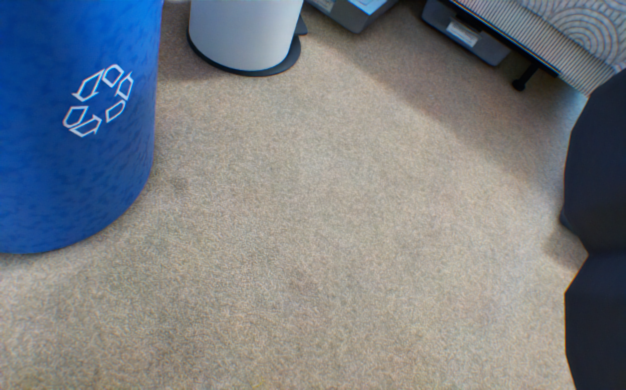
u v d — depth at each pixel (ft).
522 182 5.351
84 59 2.173
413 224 4.554
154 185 3.975
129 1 2.191
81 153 2.694
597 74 5.341
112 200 3.389
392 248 4.328
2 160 2.369
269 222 4.100
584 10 4.907
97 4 1.996
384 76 5.677
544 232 5.017
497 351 4.052
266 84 5.021
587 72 5.396
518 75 6.575
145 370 3.176
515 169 5.439
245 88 4.899
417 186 4.845
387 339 3.822
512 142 5.698
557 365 4.145
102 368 3.098
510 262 4.647
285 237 4.064
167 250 3.696
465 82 6.096
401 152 5.050
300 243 4.075
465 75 6.183
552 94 6.578
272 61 5.023
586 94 5.577
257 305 3.663
